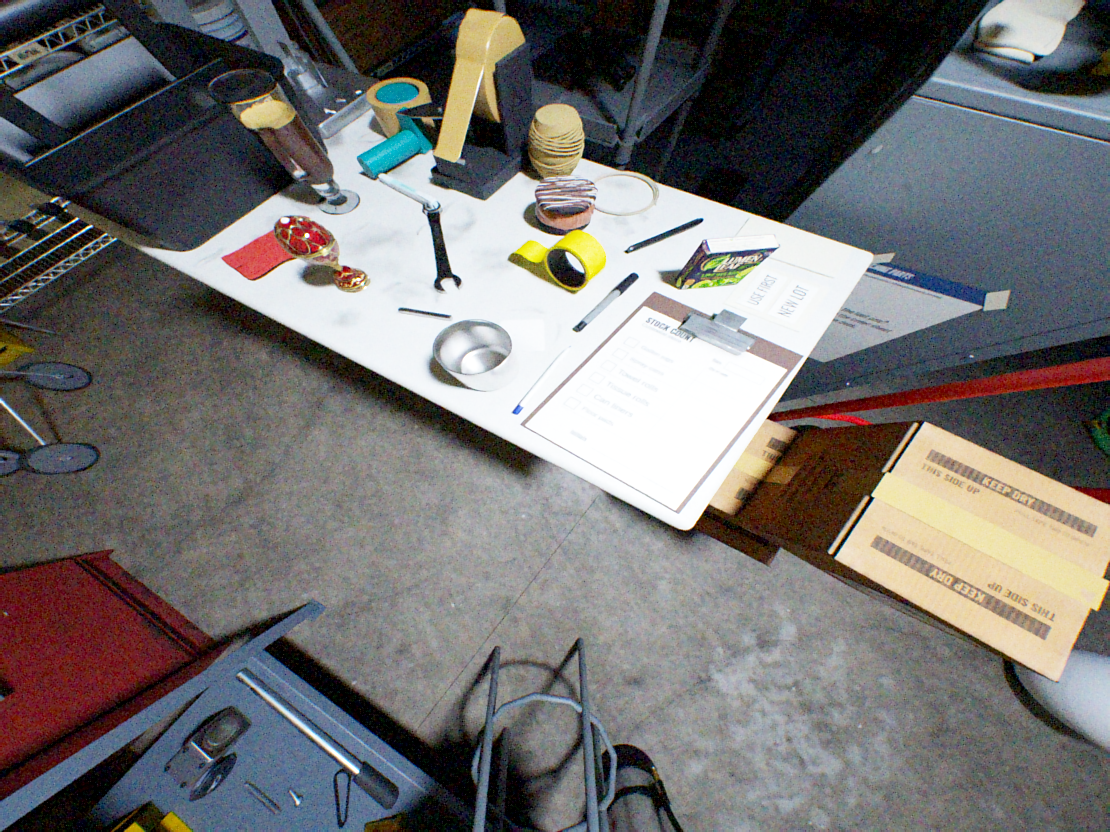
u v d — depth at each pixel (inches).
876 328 20.75
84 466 40.98
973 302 16.48
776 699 32.22
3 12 10.86
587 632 34.54
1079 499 12.65
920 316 18.56
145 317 49.50
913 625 33.85
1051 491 12.78
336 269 14.13
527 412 13.07
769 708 32.01
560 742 31.66
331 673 34.06
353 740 26.13
